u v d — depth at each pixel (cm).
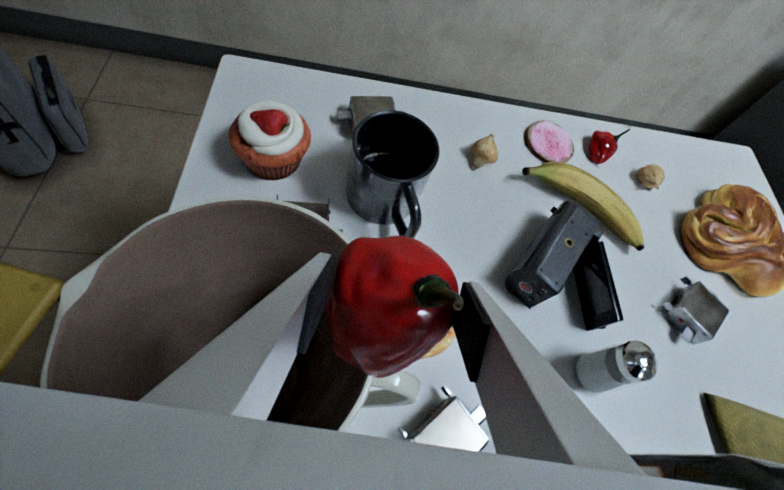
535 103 157.0
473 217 49.5
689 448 42.5
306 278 10.3
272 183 45.0
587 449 6.0
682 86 151.4
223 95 48.9
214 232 24.1
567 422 6.5
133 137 120.0
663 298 50.8
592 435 6.3
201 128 46.1
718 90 153.6
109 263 20.4
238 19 124.1
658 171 57.5
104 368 20.7
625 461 5.9
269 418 33.4
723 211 54.6
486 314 10.8
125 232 106.9
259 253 26.7
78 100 121.2
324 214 41.6
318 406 25.0
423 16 124.6
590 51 137.1
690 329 47.6
